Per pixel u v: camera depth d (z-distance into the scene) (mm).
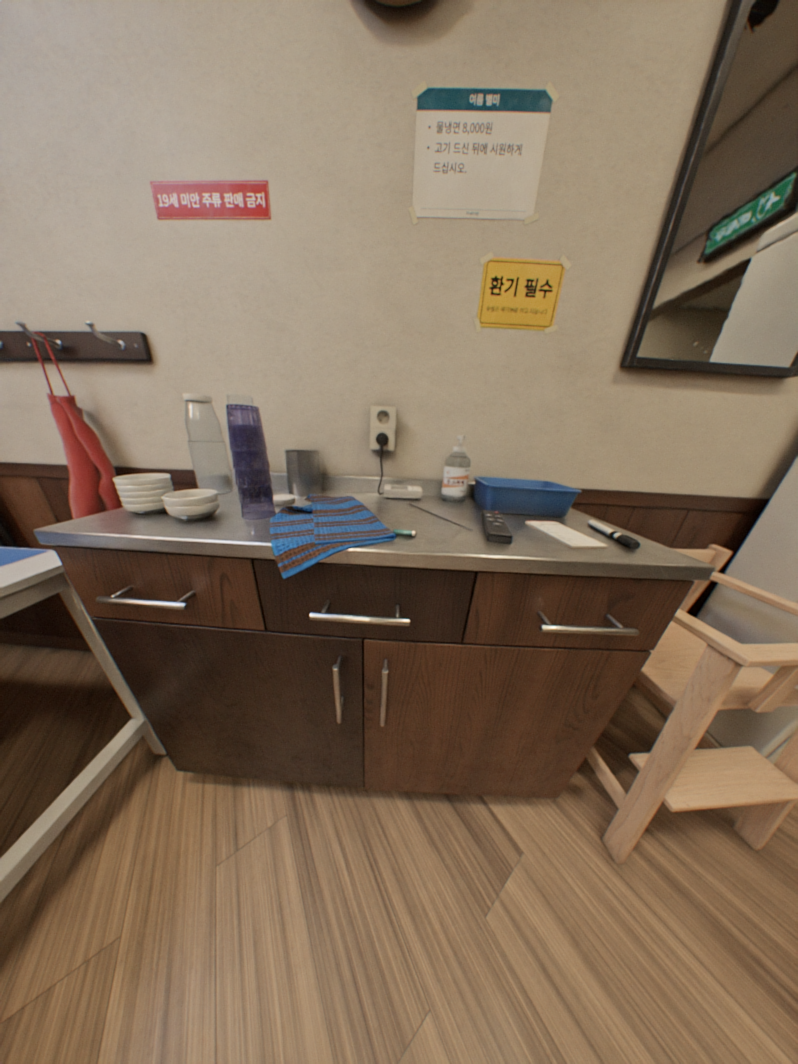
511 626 438
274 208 554
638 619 424
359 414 717
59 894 525
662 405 677
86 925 493
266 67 473
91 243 586
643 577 386
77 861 571
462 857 617
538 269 579
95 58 473
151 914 512
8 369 698
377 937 504
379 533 435
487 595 414
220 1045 396
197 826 644
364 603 429
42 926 487
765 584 722
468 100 481
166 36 461
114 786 707
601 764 682
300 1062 388
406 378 678
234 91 487
